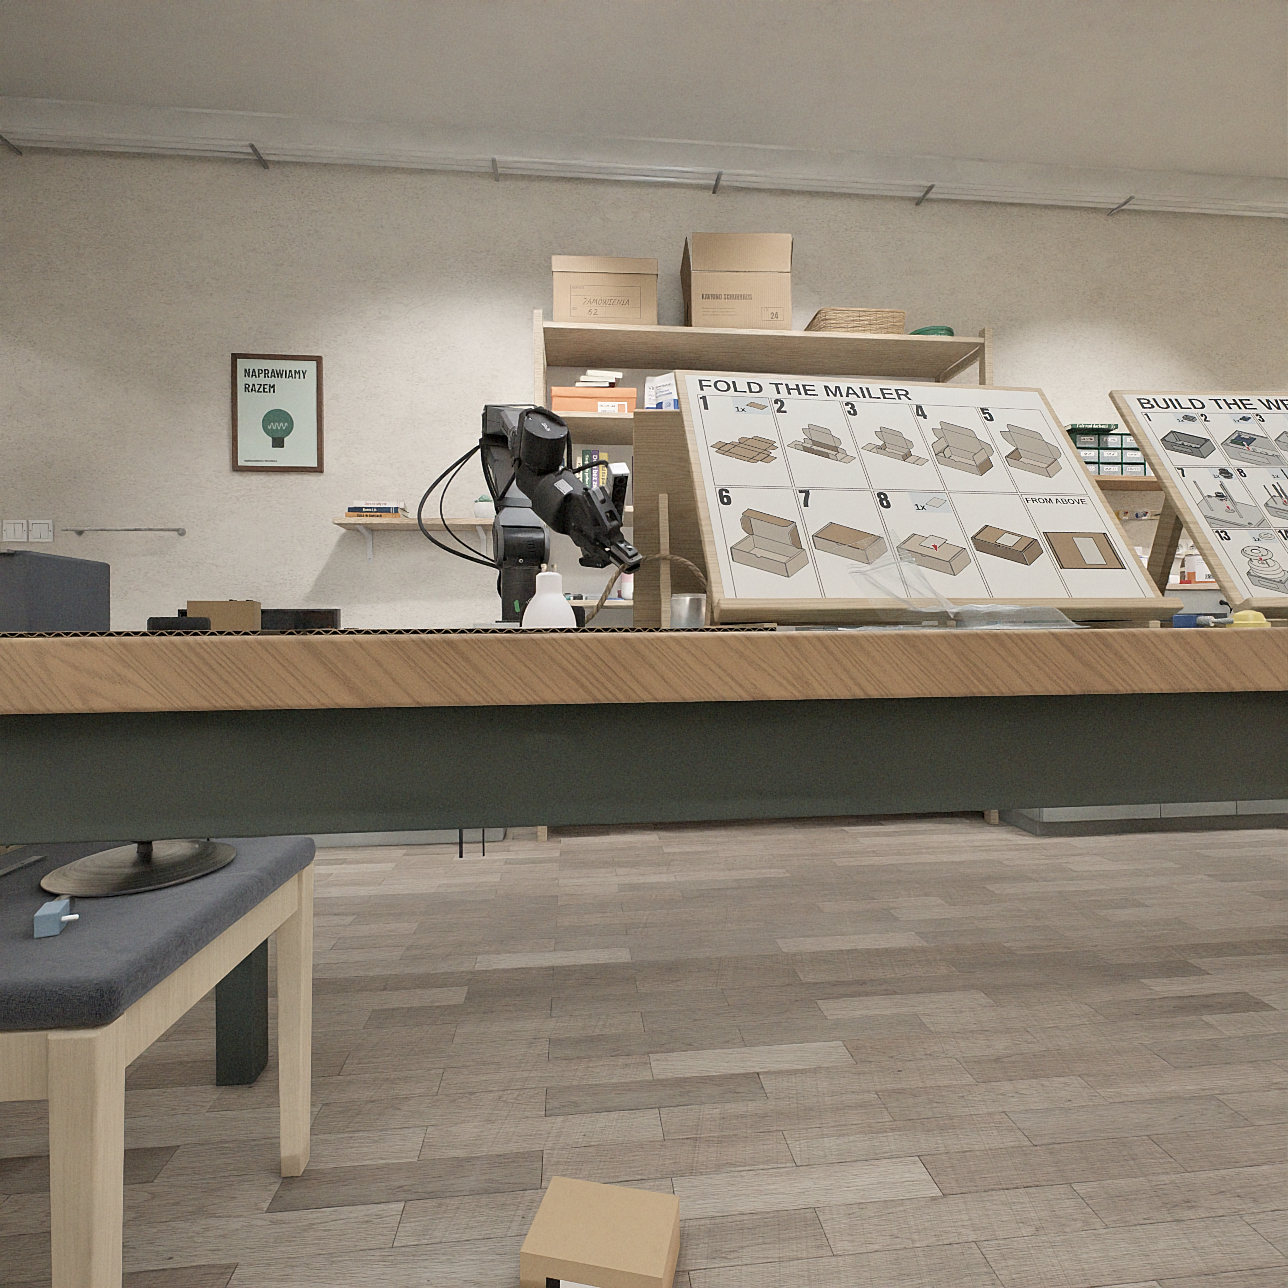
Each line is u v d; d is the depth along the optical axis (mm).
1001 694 339
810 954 1614
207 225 2769
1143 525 3167
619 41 2393
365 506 2658
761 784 376
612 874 2161
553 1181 874
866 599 603
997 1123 1056
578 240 2918
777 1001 1410
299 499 2797
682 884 2070
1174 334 3190
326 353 2812
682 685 322
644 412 890
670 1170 969
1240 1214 889
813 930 1744
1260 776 406
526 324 2893
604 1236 794
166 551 2745
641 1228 804
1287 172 3111
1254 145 2935
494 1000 1423
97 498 2721
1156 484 3029
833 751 380
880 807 382
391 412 2836
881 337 2654
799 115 2743
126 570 2730
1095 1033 1289
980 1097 1115
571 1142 1024
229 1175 967
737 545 636
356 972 1547
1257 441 797
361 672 308
